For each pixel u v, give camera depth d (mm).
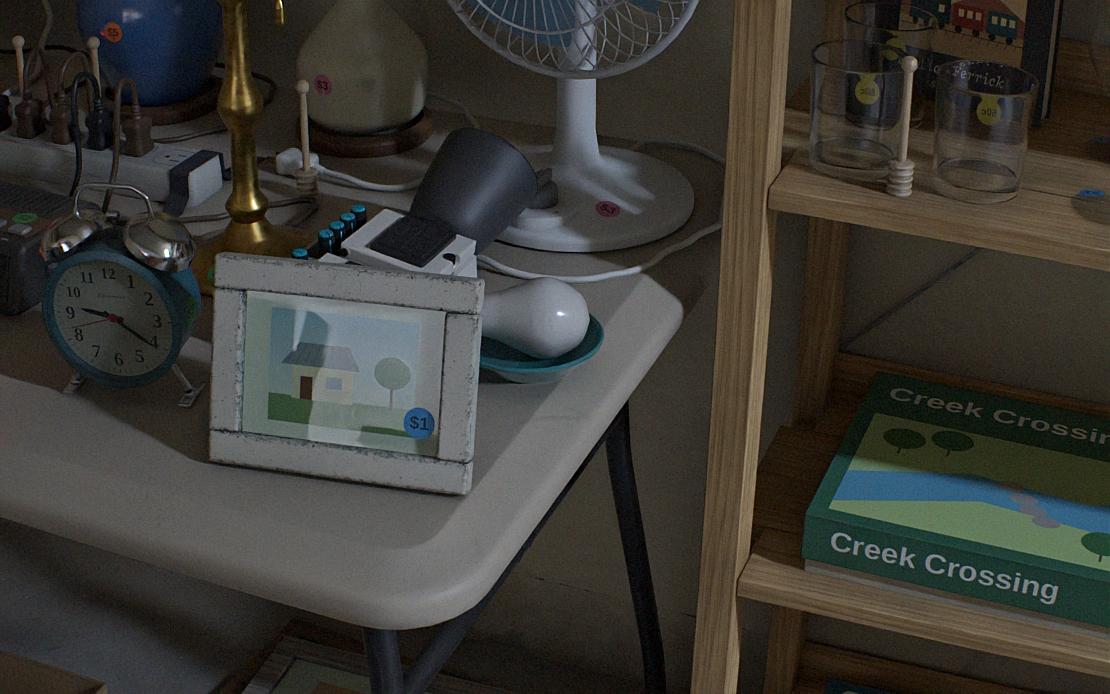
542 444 1162
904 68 1229
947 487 1476
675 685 2034
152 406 1185
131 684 2025
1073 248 1210
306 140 1476
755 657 1968
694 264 1417
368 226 1312
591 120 1449
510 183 1345
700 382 1825
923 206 1260
